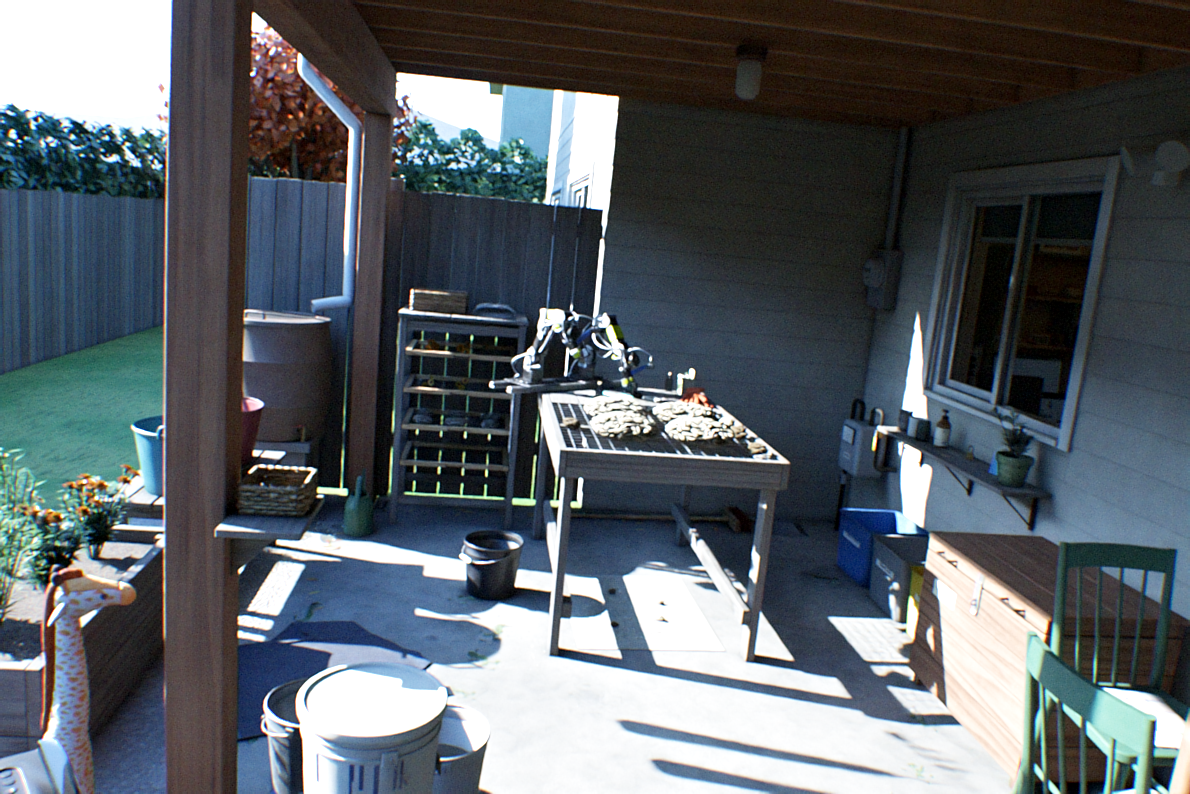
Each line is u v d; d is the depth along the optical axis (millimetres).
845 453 5260
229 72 1923
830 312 5456
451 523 5010
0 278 7723
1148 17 2813
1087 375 3506
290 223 5033
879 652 3851
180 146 1939
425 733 1874
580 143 7177
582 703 3213
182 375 2029
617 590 4267
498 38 3755
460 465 4879
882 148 5310
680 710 3226
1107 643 2798
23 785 1093
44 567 2809
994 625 3040
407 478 5326
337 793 1829
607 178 5305
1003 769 3015
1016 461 3671
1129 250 3308
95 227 9551
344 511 4705
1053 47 3206
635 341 5354
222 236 1984
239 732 2819
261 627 3558
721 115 5166
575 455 3378
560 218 5196
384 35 4079
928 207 4899
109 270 9994
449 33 3732
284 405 4607
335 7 2995
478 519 5121
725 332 5410
